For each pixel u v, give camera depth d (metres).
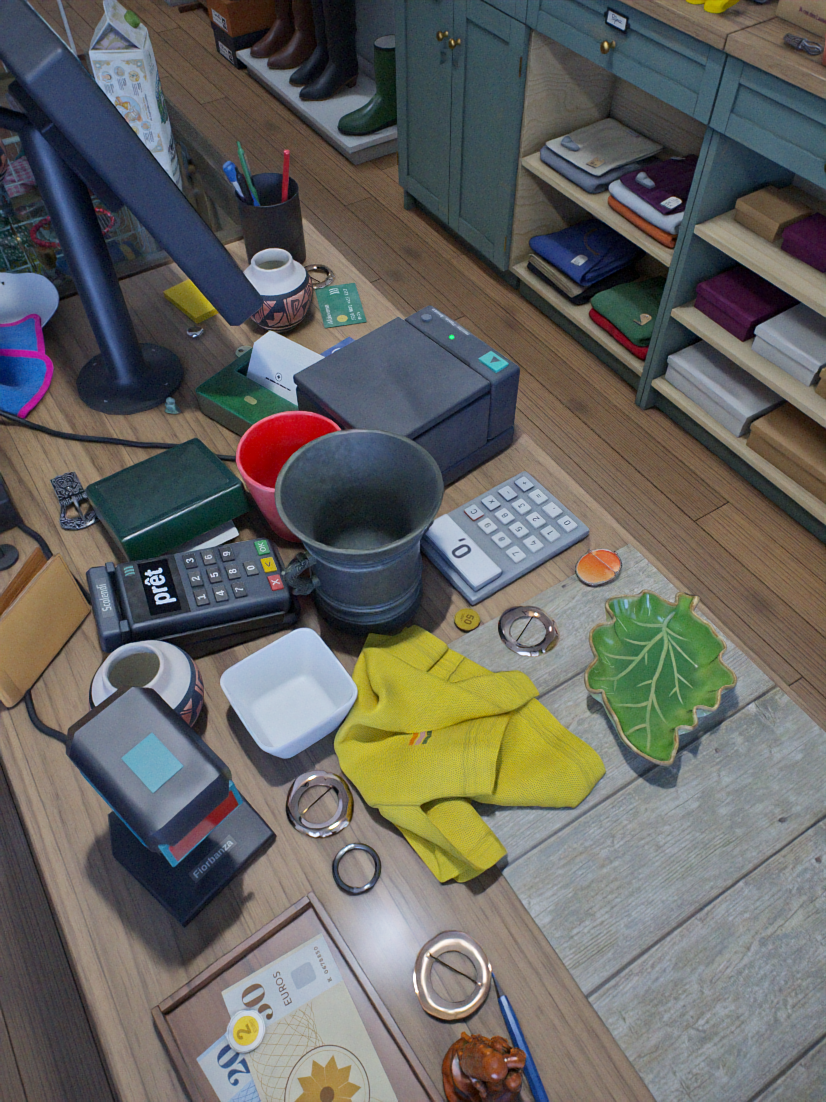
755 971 0.609
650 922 0.630
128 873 0.661
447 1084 0.565
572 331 2.494
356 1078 0.567
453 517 0.862
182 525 0.816
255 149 3.226
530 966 0.615
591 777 0.688
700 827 0.672
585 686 0.713
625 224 2.084
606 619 0.767
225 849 0.656
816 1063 0.575
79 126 0.638
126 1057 0.586
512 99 2.194
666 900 0.639
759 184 1.910
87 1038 1.408
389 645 0.772
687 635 0.764
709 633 0.748
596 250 2.416
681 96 1.745
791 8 1.592
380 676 0.724
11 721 0.743
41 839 0.679
